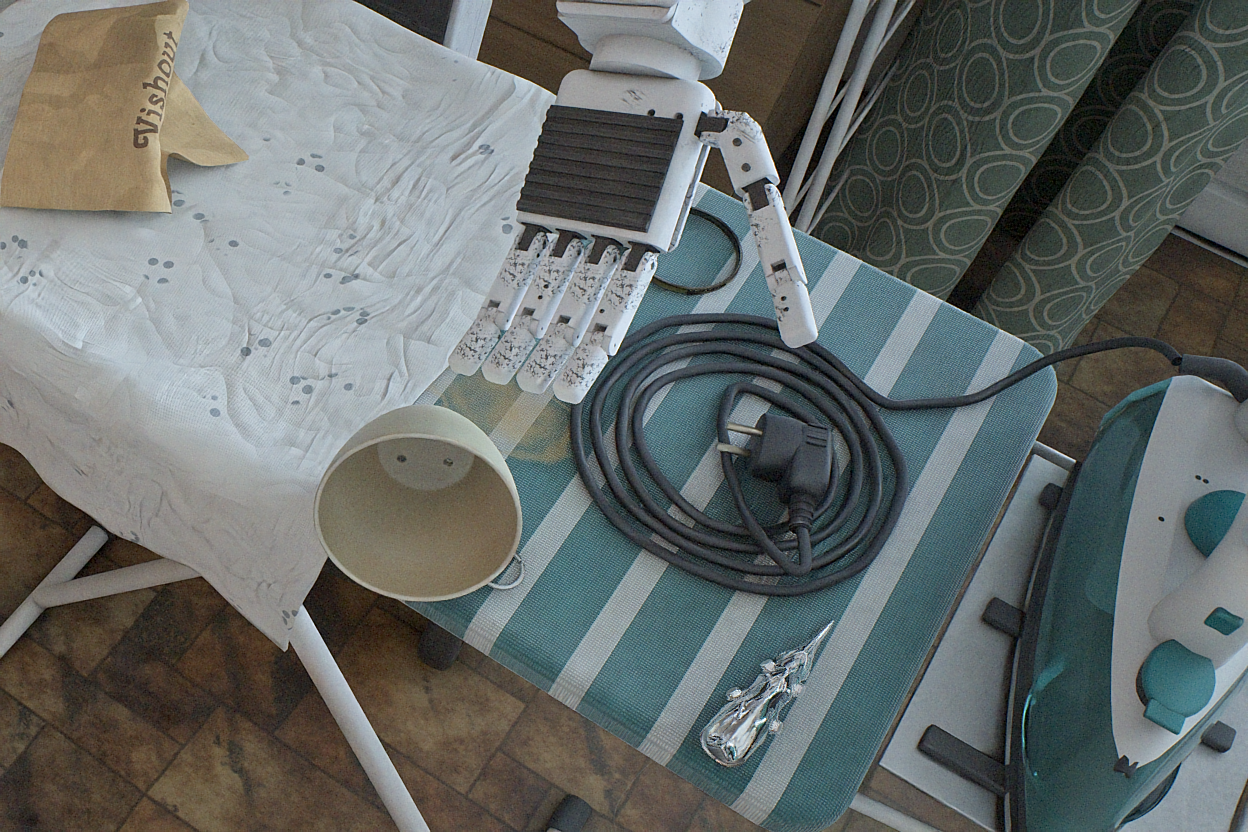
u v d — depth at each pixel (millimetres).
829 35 1843
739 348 837
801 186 2137
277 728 1668
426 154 926
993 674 749
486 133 936
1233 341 1981
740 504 772
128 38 911
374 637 1731
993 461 801
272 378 829
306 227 892
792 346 647
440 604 756
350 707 1294
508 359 725
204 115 939
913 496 789
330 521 747
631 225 709
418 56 974
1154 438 740
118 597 1760
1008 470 799
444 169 919
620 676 730
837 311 860
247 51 978
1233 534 641
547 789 1628
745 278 873
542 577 761
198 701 1686
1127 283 2038
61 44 927
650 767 1642
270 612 859
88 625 1739
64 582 1667
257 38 985
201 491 807
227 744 1657
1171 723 634
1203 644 648
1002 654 755
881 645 739
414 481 784
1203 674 646
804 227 1737
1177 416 740
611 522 777
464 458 770
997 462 801
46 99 904
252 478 788
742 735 684
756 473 780
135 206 866
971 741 728
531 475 796
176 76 917
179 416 809
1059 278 1728
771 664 721
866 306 862
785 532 772
